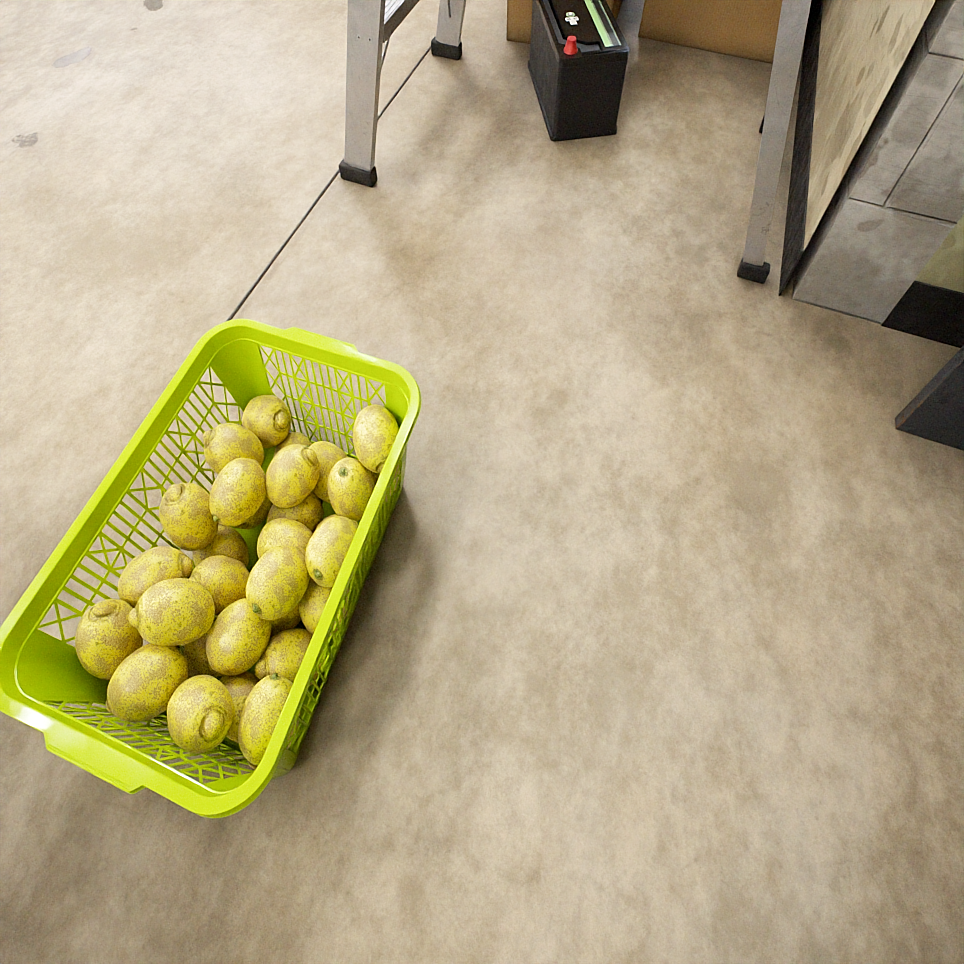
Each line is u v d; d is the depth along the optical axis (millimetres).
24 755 740
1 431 997
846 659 780
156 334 1105
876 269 1009
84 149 1422
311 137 1427
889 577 836
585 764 723
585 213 1258
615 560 858
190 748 617
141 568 697
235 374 865
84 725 578
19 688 598
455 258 1194
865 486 911
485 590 839
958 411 889
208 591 700
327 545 709
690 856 673
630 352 1058
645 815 694
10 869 678
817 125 1195
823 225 1040
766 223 1056
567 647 796
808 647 789
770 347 1058
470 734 743
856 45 1059
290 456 776
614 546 869
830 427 968
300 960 632
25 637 623
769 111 929
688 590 832
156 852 684
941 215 907
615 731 741
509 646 798
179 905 658
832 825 686
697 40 1590
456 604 829
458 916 649
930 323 1036
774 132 947
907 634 795
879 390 1004
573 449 956
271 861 678
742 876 662
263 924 648
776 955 627
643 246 1201
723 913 646
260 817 700
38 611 632
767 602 821
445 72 1570
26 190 1342
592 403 1002
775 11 1472
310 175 1348
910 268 984
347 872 671
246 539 881
